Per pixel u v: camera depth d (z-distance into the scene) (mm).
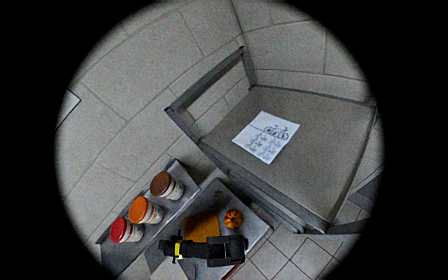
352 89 414
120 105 423
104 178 489
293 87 637
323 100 441
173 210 510
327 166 319
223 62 515
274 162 399
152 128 539
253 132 486
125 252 482
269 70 664
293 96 521
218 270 610
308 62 475
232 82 690
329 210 263
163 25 379
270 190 360
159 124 551
